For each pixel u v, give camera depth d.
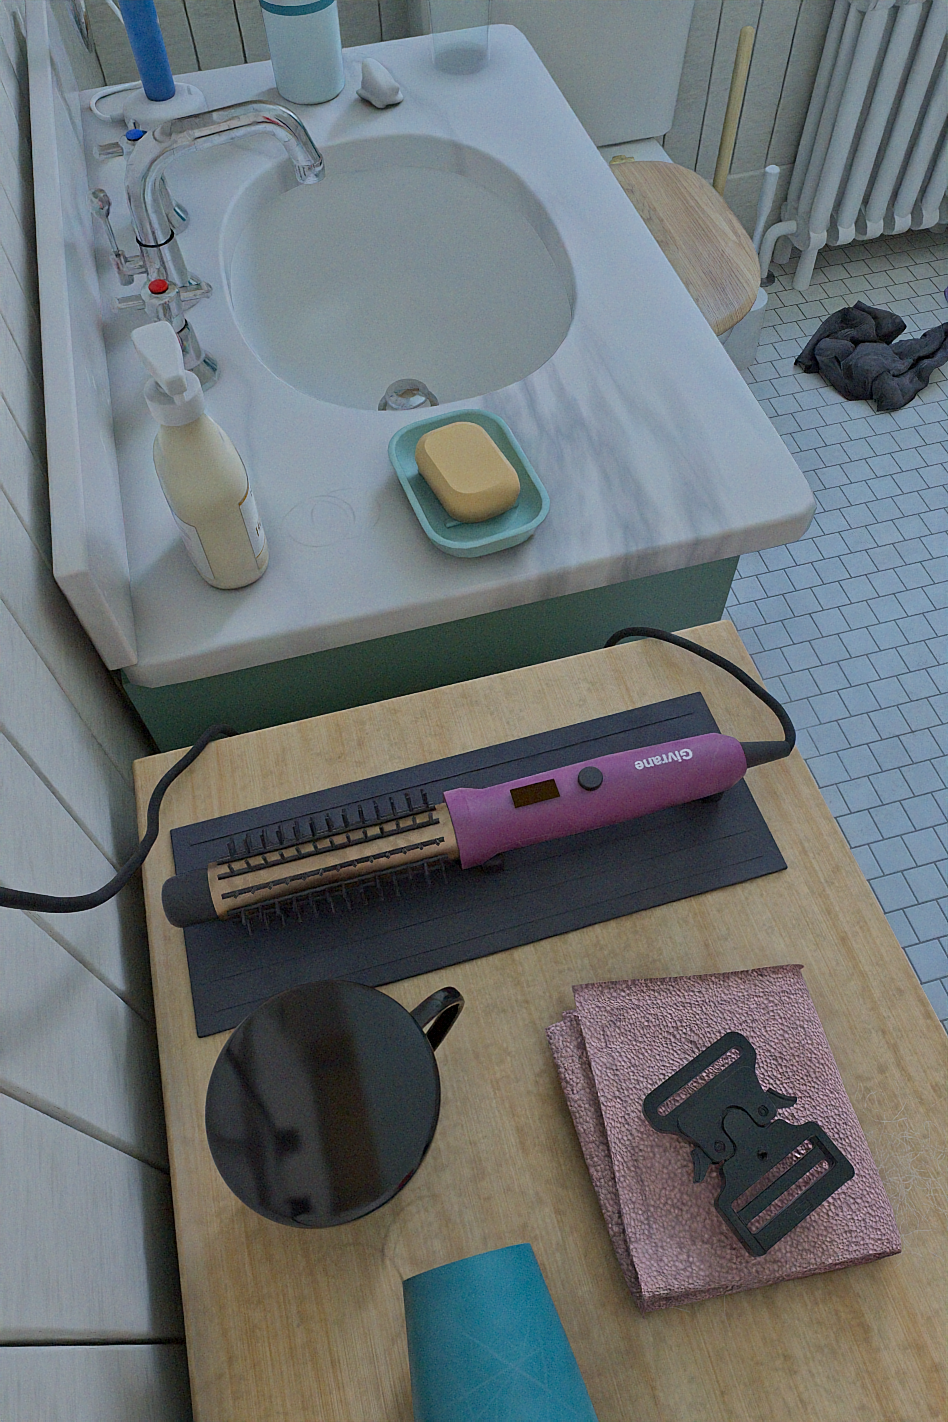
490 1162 0.459
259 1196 0.378
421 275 1.029
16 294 0.657
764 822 0.544
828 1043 0.468
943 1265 0.431
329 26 0.913
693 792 0.517
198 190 0.886
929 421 1.914
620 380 0.732
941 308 2.096
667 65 1.633
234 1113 0.394
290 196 0.944
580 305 0.780
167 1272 0.482
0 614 0.470
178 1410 0.451
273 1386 0.415
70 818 0.502
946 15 1.726
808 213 2.042
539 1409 0.349
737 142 1.995
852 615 1.669
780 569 1.728
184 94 0.937
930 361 1.909
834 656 1.625
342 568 0.642
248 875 0.492
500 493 0.628
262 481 0.687
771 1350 0.416
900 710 1.566
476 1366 0.356
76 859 0.496
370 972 0.505
